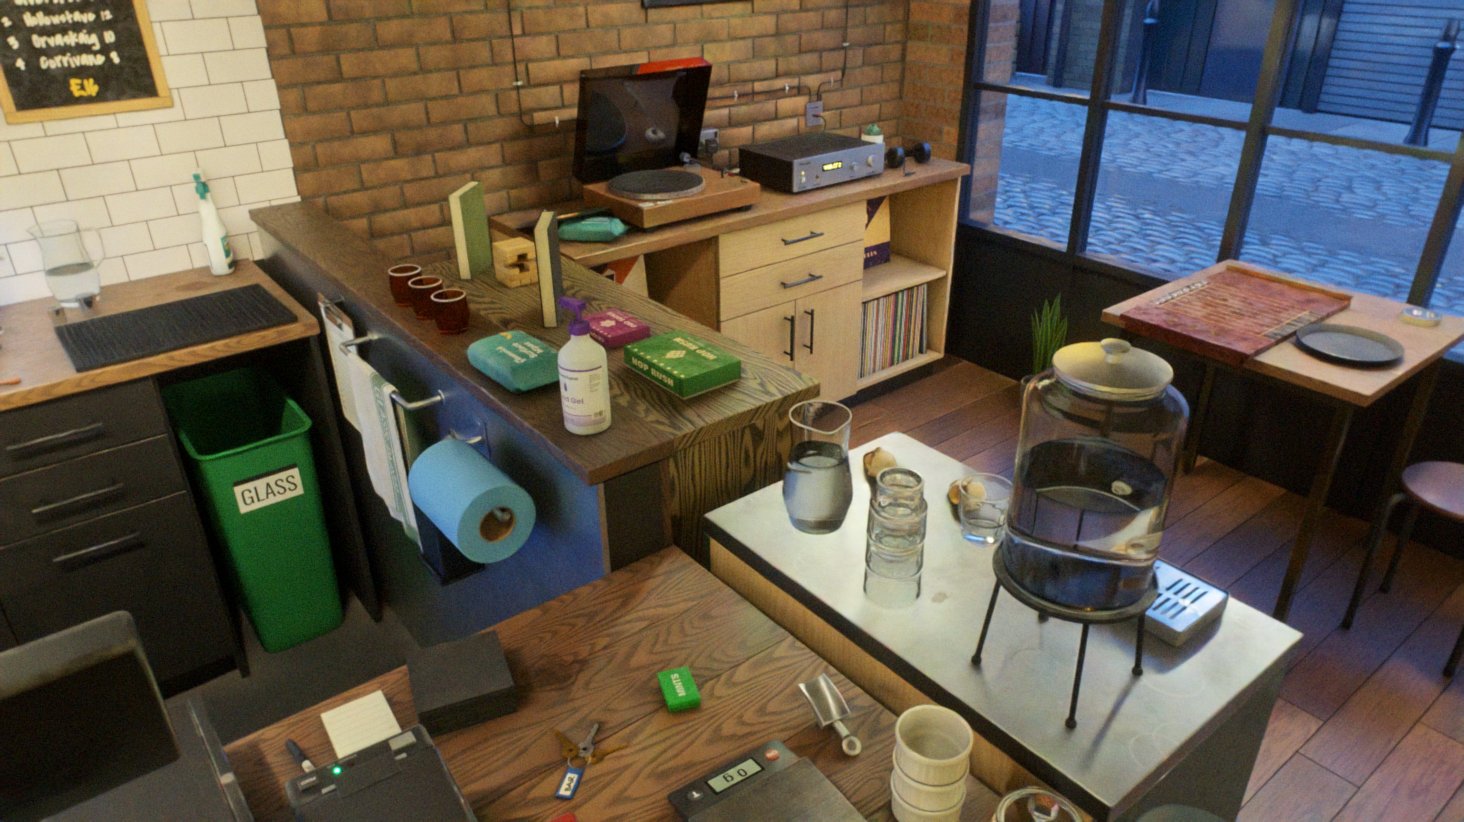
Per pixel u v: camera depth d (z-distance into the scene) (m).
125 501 2.181
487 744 1.194
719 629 1.380
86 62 2.314
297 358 2.498
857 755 1.173
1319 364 2.409
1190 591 1.378
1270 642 1.285
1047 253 3.746
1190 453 3.361
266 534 2.465
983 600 1.368
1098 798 1.066
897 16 3.884
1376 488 3.066
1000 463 3.475
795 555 1.468
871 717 1.227
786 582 1.433
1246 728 1.286
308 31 2.592
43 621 2.164
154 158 2.477
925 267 3.917
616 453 1.444
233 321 2.258
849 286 3.508
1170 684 1.218
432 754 1.002
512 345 1.673
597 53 3.139
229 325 2.244
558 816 1.098
